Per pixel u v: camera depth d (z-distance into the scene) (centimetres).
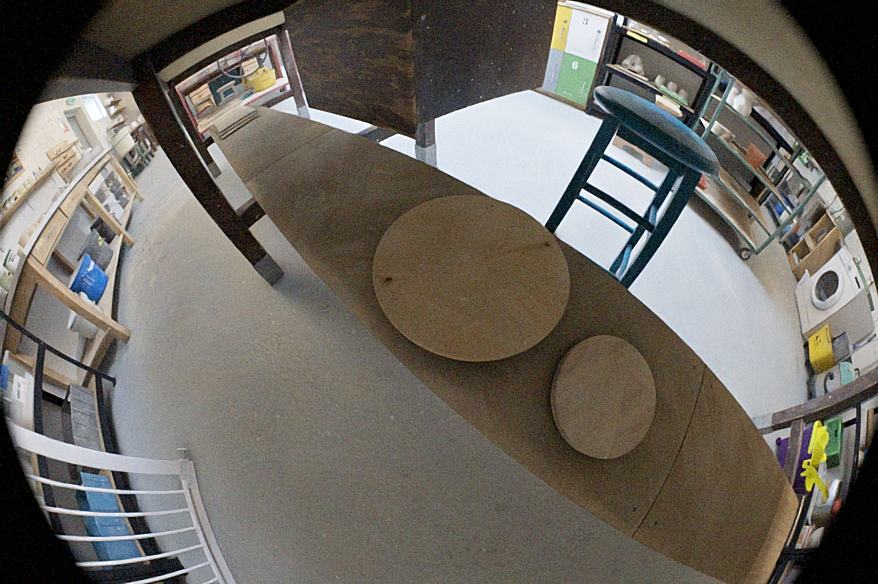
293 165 59.9
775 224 134.2
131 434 46.4
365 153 60.1
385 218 47.7
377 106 38.1
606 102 31.0
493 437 30.0
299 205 50.9
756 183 92.8
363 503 51.6
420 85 31.1
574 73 142.5
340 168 57.1
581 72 137.7
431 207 42.7
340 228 46.8
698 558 12.8
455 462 57.7
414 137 38.9
